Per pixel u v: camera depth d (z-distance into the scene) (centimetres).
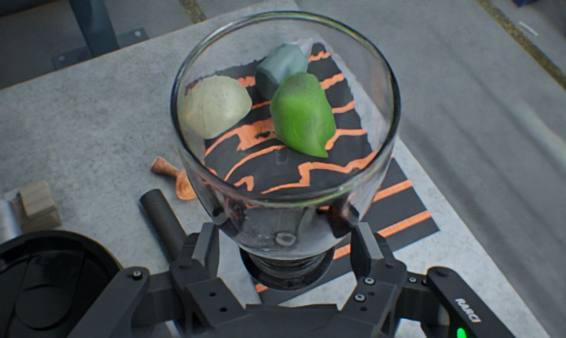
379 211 45.6
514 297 42.6
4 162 45.3
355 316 13.7
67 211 43.4
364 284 15.3
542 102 169.0
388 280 16.5
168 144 47.7
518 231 143.0
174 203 44.6
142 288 16.0
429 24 184.0
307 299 41.1
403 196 46.6
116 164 46.1
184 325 16.9
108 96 50.0
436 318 16.9
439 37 180.9
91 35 135.3
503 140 159.3
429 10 187.9
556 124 164.5
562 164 156.4
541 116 165.8
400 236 44.5
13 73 157.3
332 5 184.9
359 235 20.1
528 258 138.9
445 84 169.5
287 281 28.9
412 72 171.0
